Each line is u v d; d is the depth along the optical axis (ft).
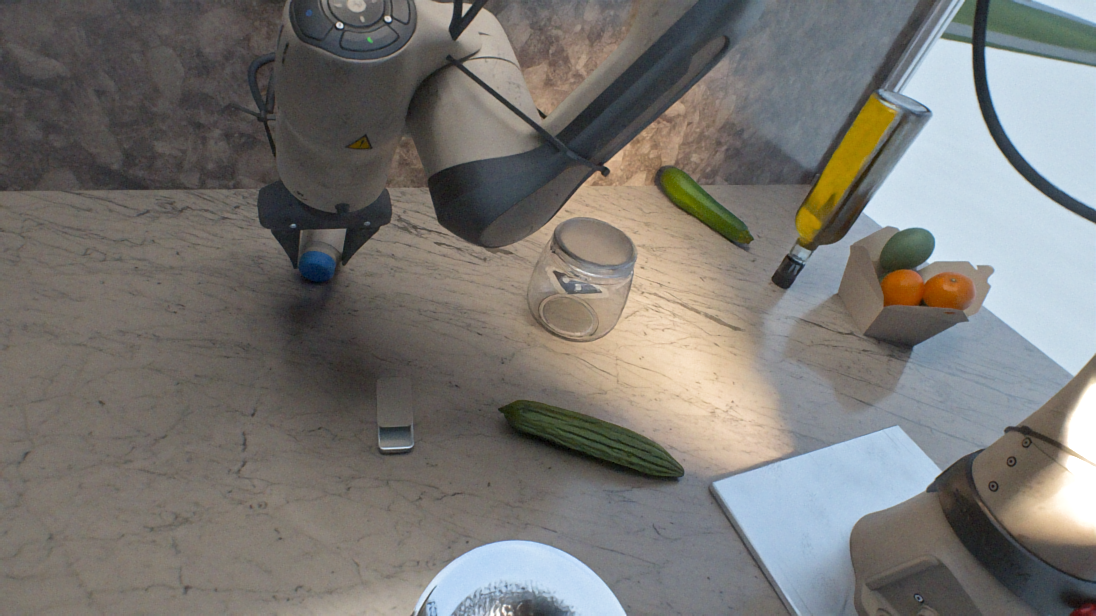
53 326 1.741
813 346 2.607
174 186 2.337
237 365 1.795
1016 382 2.790
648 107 1.164
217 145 2.290
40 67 1.898
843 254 3.358
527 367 2.086
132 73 2.009
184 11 1.944
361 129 1.203
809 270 3.119
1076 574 1.325
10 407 1.528
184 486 1.485
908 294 2.545
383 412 1.751
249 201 2.406
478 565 1.488
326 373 1.854
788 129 3.546
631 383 2.153
